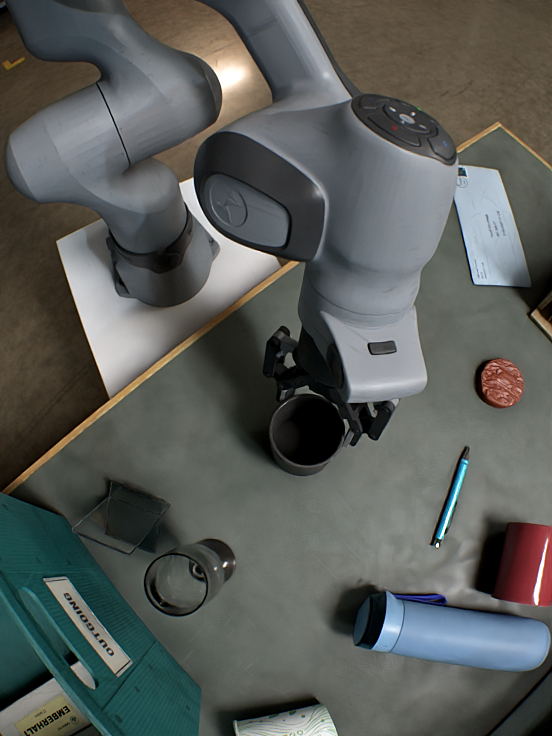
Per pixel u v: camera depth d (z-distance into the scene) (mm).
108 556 547
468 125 1815
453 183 257
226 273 768
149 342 731
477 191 714
